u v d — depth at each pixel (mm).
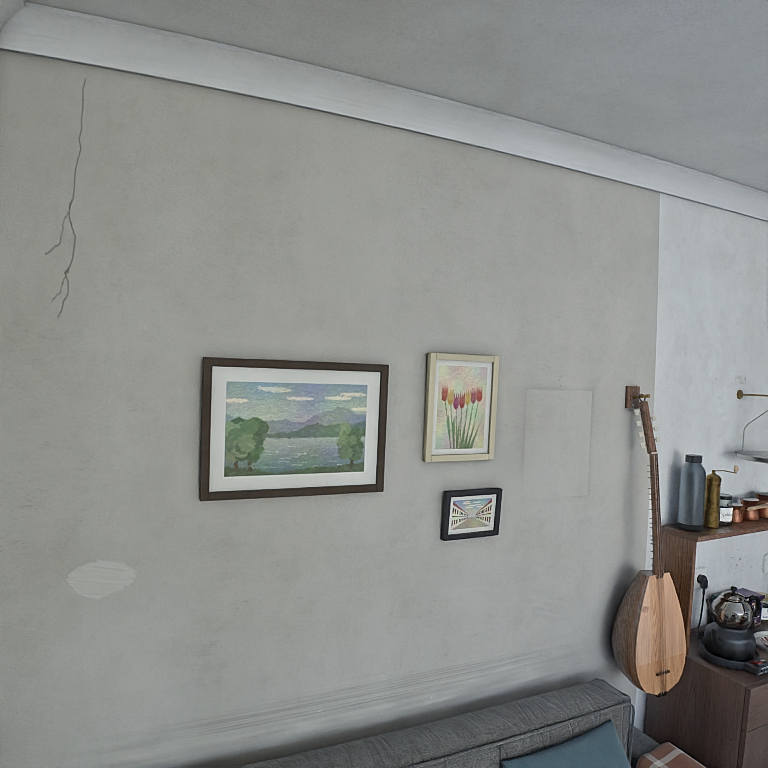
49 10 1160
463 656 1738
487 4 1143
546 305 1825
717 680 1812
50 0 1138
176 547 1385
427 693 1690
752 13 1106
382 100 1527
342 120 1525
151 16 1204
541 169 1802
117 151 1301
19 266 1227
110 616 1326
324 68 1417
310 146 1491
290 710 1516
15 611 1242
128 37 1251
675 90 1446
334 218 1525
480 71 1410
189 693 1405
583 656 1944
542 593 1857
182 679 1398
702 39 1213
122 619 1337
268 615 1484
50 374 1261
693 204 2102
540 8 1147
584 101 1539
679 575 1971
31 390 1246
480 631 1761
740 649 1833
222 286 1411
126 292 1321
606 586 1975
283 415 1469
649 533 2055
